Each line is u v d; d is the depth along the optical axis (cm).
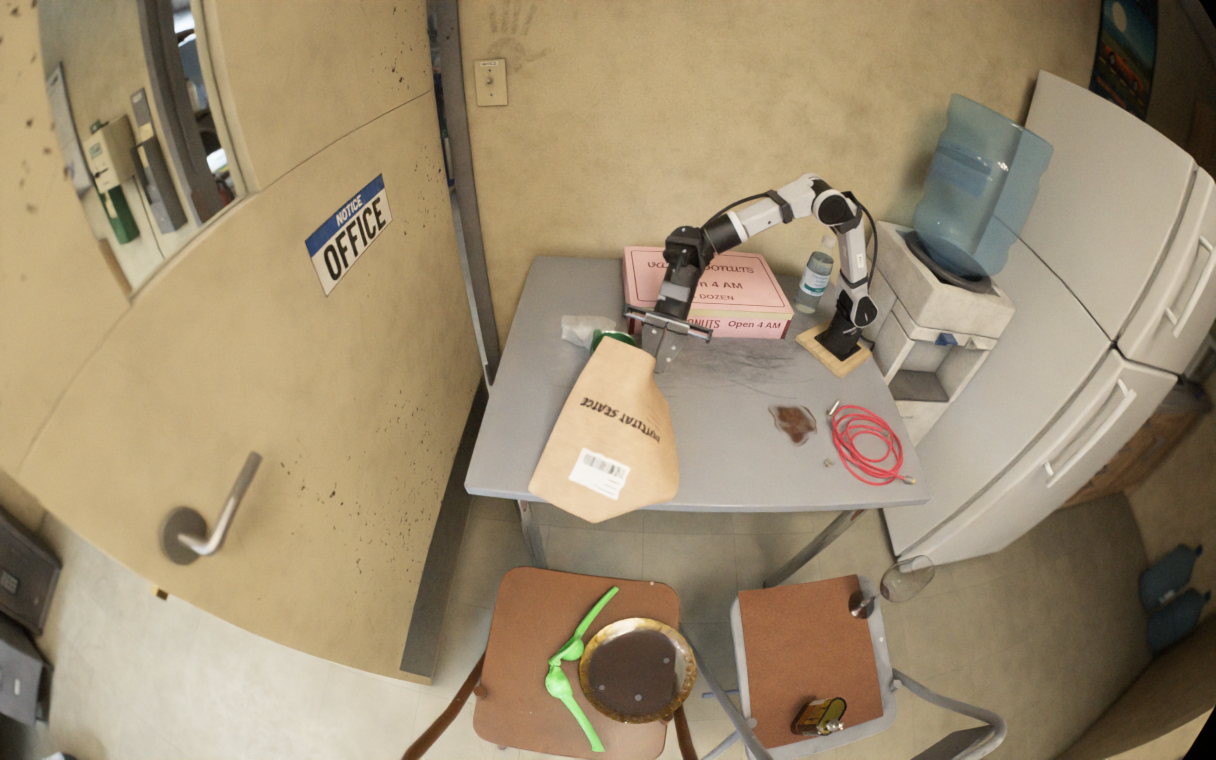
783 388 81.4
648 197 101.2
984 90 61.5
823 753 77.3
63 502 15.6
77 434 18.1
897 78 68.0
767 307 87.8
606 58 77.4
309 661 95.4
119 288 22.5
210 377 35.6
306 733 78.2
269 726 76.3
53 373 15.7
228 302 37.6
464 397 128.1
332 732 80.6
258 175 38.6
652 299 88.6
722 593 118.2
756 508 64.2
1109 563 87.9
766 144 87.3
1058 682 62.8
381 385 76.9
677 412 77.3
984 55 54.9
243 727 73.1
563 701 60.9
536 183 100.8
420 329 93.3
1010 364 76.8
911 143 78.5
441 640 106.7
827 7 60.7
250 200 38.4
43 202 12.2
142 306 25.5
